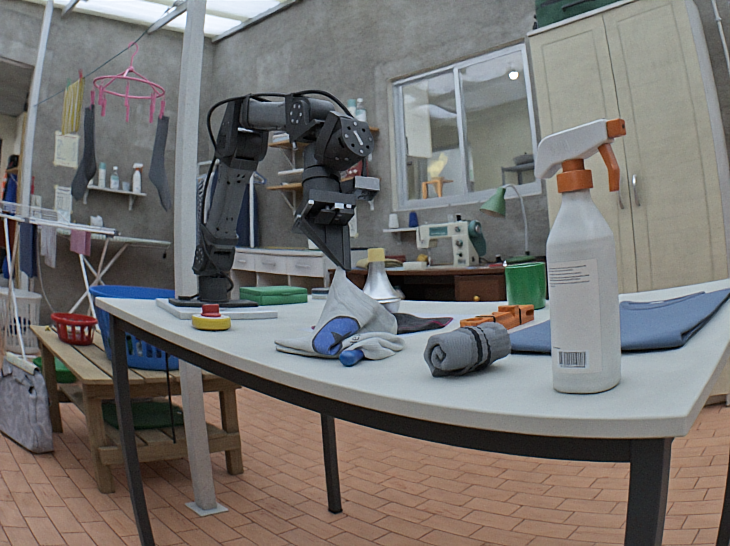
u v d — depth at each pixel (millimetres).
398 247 3230
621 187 2068
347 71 4003
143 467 1228
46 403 1209
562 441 348
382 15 3927
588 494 1049
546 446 355
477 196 3035
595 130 479
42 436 1116
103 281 3715
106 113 4321
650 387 356
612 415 313
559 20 2544
